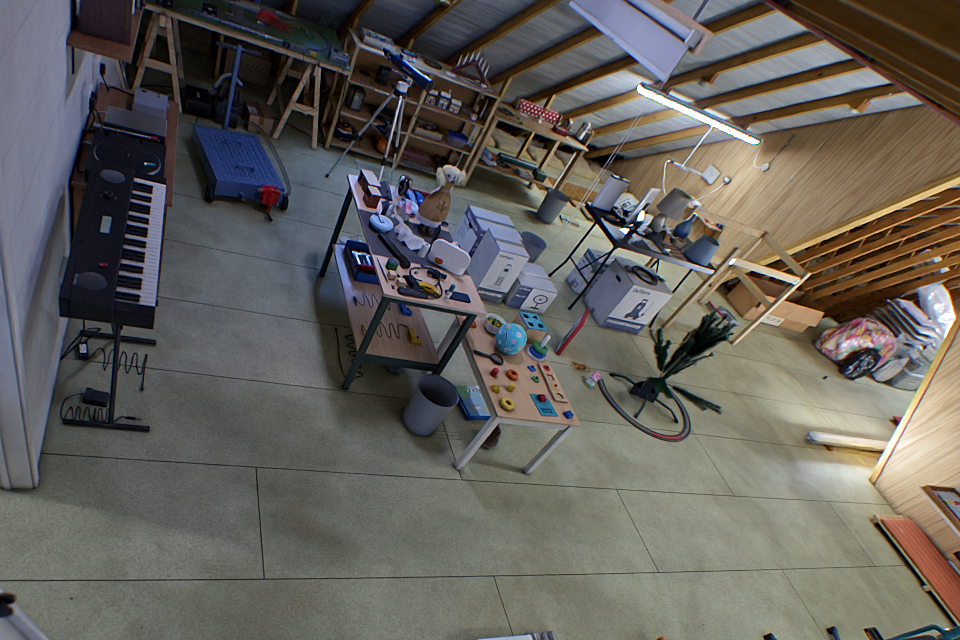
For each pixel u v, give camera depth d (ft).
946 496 14.548
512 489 11.031
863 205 17.585
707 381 17.086
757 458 15.249
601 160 27.918
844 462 17.061
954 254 27.026
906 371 23.312
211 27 14.198
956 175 15.405
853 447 17.621
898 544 14.749
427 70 16.497
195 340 10.510
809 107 17.634
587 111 21.581
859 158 17.761
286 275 12.798
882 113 17.215
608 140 24.959
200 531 8.154
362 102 17.285
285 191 15.178
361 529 9.180
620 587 10.412
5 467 7.149
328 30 17.170
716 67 16.527
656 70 8.803
